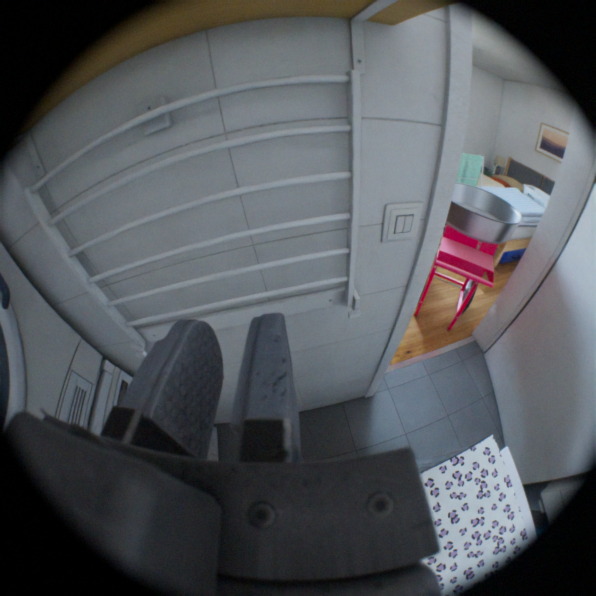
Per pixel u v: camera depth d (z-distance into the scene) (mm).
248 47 167
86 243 266
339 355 768
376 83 224
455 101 232
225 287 452
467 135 2590
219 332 553
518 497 226
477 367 1234
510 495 237
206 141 251
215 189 307
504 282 1737
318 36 167
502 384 1015
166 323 482
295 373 806
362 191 358
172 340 67
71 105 130
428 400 1155
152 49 129
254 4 99
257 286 469
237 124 245
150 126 199
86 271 332
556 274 650
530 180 2196
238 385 53
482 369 1216
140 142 220
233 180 304
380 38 169
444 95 234
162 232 333
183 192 296
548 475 431
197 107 213
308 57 190
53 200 213
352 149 267
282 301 499
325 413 1190
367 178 341
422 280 546
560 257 615
